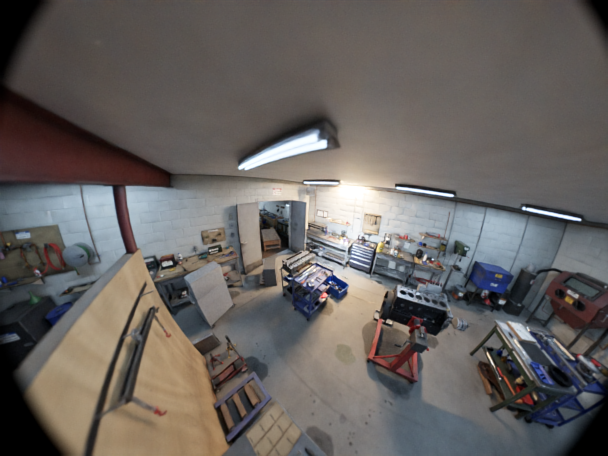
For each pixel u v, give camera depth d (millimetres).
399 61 125
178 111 221
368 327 1622
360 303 2235
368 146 649
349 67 175
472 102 116
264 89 250
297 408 519
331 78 216
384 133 453
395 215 3053
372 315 1877
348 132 521
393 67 144
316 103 328
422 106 219
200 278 1189
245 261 2829
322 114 394
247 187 2847
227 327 1328
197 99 210
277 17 74
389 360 976
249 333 1361
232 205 2576
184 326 990
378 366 933
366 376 836
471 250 1619
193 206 1794
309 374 913
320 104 333
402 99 226
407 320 1002
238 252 2829
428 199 2394
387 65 144
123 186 285
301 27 94
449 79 106
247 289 2350
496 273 934
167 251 1360
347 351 1233
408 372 680
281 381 788
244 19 66
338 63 168
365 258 3286
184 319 1093
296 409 508
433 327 772
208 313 1202
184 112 239
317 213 4901
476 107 119
